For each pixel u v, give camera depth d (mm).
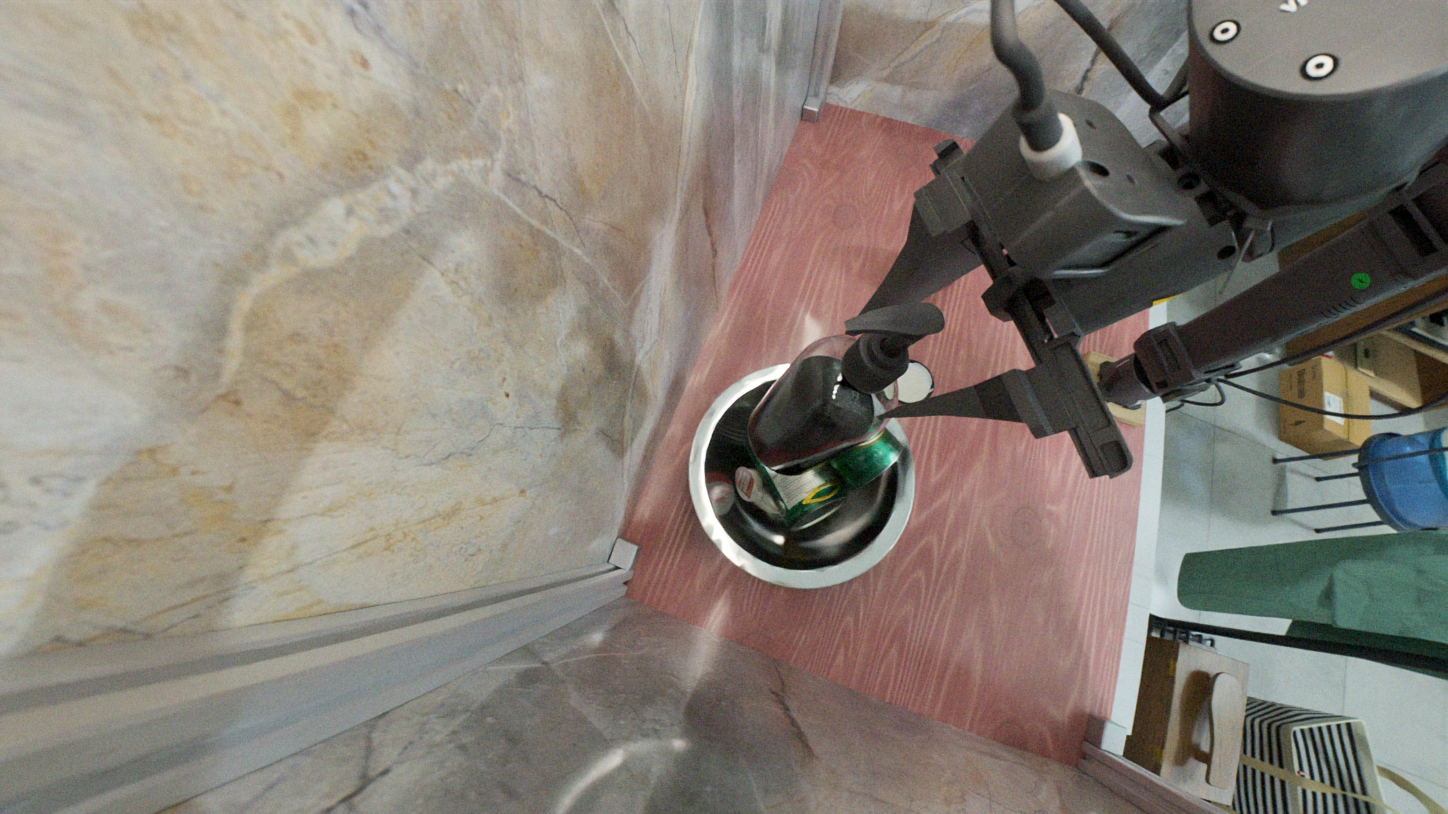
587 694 227
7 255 55
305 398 116
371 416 139
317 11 86
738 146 431
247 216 89
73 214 61
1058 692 432
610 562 474
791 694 357
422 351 151
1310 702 1036
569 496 321
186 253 80
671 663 326
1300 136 80
